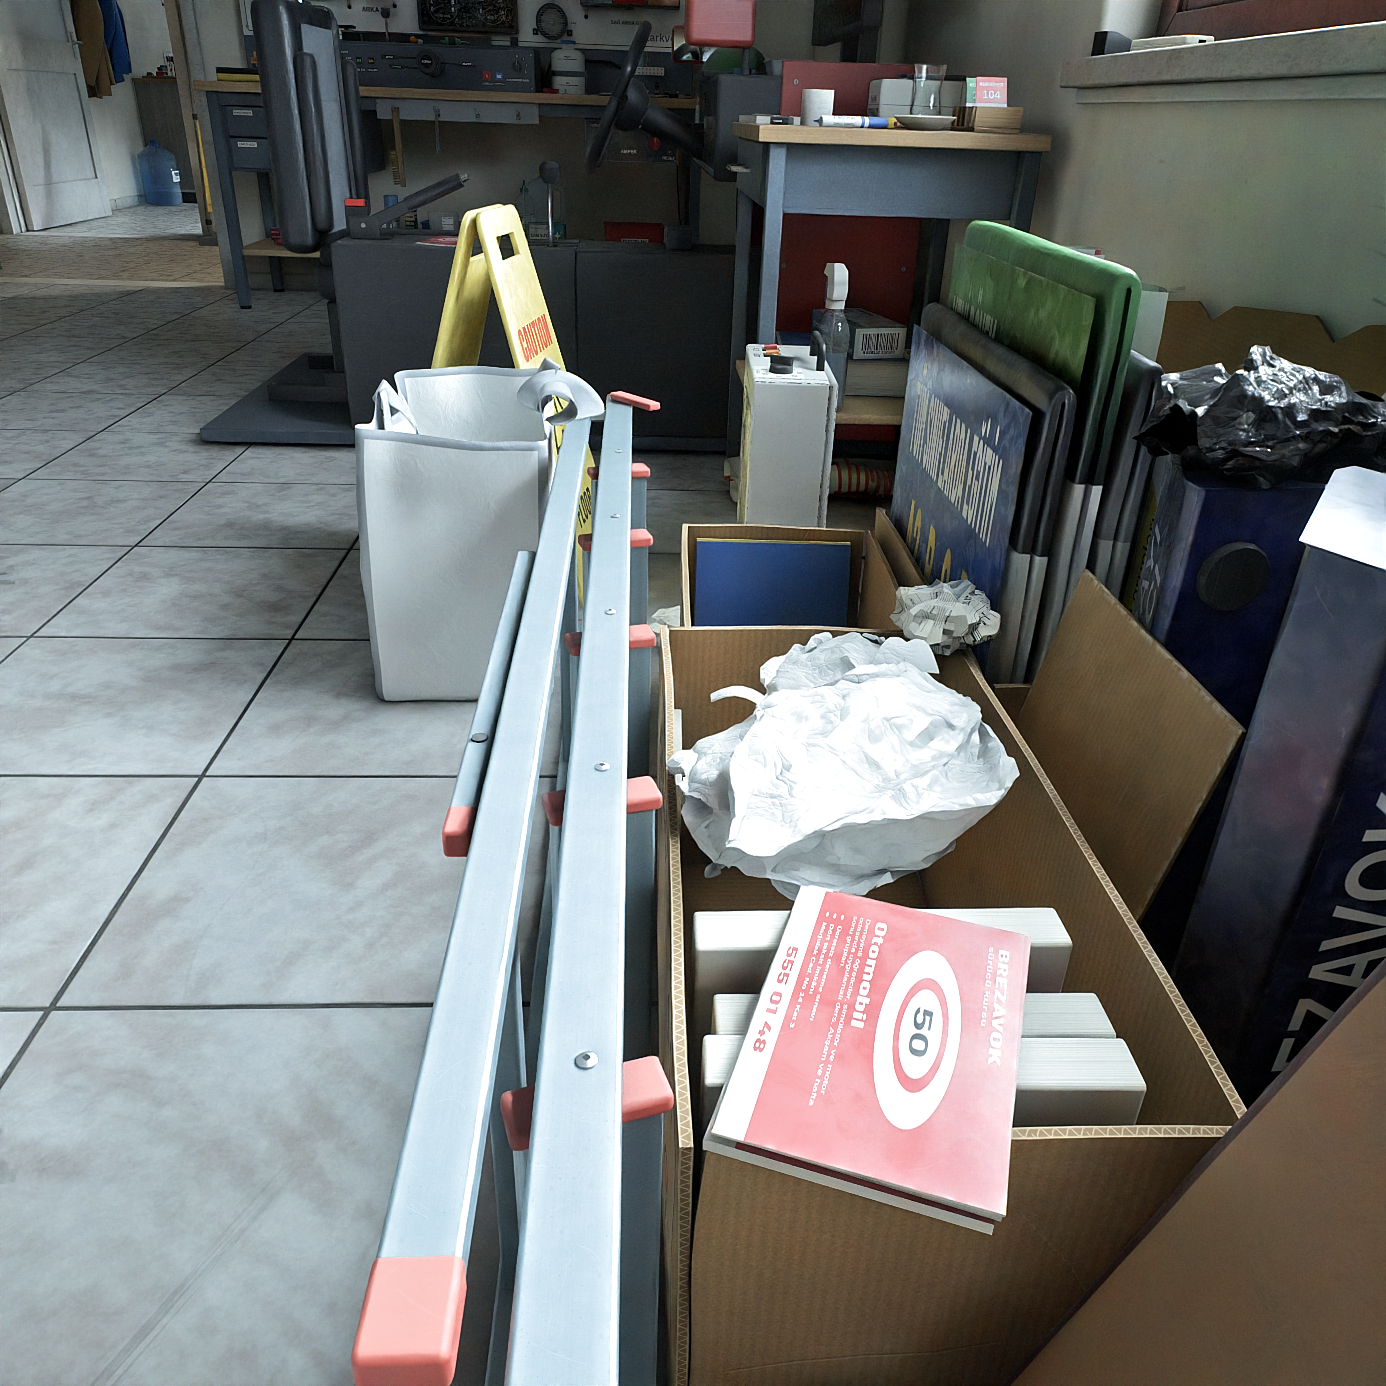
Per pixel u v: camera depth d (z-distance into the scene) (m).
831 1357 0.631
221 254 4.732
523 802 0.660
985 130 1.839
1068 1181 0.569
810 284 2.522
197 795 1.321
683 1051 0.595
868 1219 0.575
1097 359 0.982
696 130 2.645
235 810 1.296
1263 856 0.652
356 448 1.375
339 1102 0.923
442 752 1.427
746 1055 0.564
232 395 3.092
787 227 2.462
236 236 4.229
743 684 1.117
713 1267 0.584
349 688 1.574
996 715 0.956
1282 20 1.381
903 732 0.818
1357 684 0.580
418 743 1.445
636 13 4.329
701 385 2.620
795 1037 0.576
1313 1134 0.464
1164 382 0.859
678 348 2.576
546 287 2.498
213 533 2.112
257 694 1.553
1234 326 1.287
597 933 0.557
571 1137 0.446
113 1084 0.932
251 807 1.302
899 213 1.894
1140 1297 0.521
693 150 2.810
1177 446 0.872
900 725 0.819
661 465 2.618
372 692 1.565
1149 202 1.546
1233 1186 0.491
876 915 0.666
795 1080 0.550
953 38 2.508
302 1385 0.719
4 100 6.150
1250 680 0.896
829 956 0.632
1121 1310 0.529
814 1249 0.583
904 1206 0.502
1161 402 0.863
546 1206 0.418
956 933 0.654
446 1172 0.430
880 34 3.249
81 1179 0.850
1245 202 1.302
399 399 1.580
